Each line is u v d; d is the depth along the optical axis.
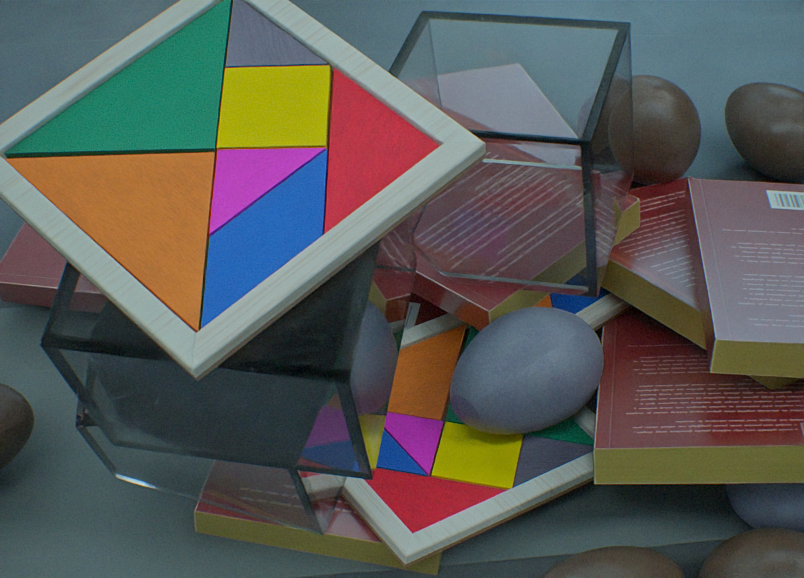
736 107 0.872
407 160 0.479
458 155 0.477
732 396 0.640
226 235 0.469
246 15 0.513
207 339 0.449
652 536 0.664
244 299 0.455
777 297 0.647
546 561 0.651
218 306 0.457
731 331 0.619
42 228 0.472
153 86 0.500
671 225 0.753
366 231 0.465
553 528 0.665
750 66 0.989
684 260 0.717
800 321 0.627
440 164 0.475
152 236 0.470
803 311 0.635
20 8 0.996
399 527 0.627
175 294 0.459
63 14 0.992
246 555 0.643
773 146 0.851
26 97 0.911
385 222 0.468
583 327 0.660
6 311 0.755
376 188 0.474
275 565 0.640
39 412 0.702
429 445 0.668
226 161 0.483
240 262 0.464
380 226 0.467
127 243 0.470
